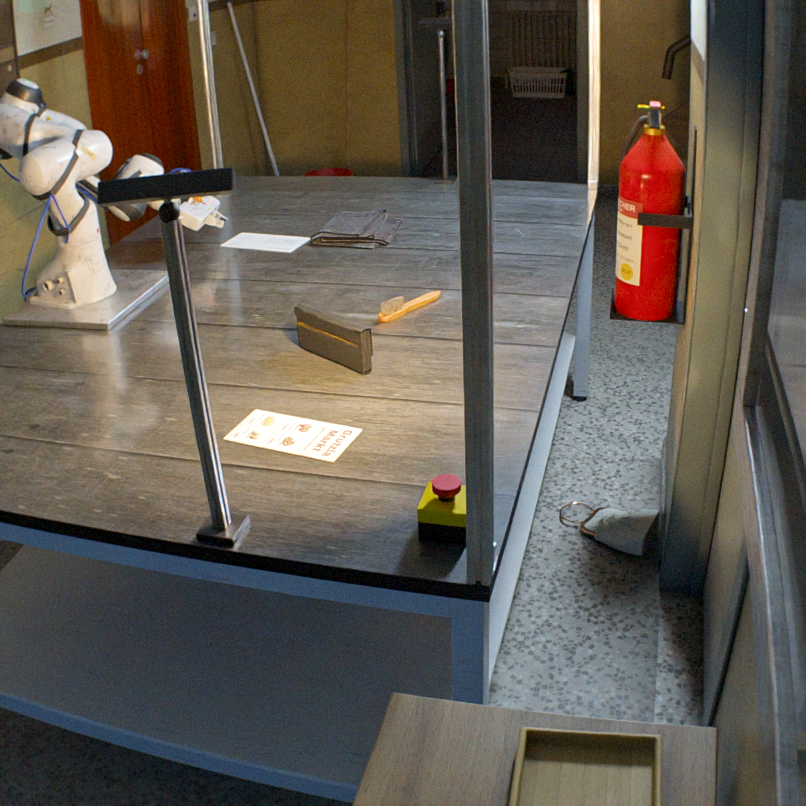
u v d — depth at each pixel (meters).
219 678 1.706
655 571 2.281
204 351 1.815
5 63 2.831
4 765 1.760
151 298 2.089
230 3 4.655
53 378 1.748
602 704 1.902
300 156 5.454
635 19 4.581
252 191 2.850
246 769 1.533
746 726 0.711
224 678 1.706
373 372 1.697
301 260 2.248
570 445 2.831
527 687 1.963
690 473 2.030
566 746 0.778
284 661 1.745
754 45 1.532
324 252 2.291
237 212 2.654
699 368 1.900
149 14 4.208
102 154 1.969
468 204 0.919
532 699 1.930
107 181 1.026
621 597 2.205
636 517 2.388
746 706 0.728
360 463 1.428
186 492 1.377
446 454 1.440
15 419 1.607
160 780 1.753
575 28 8.084
